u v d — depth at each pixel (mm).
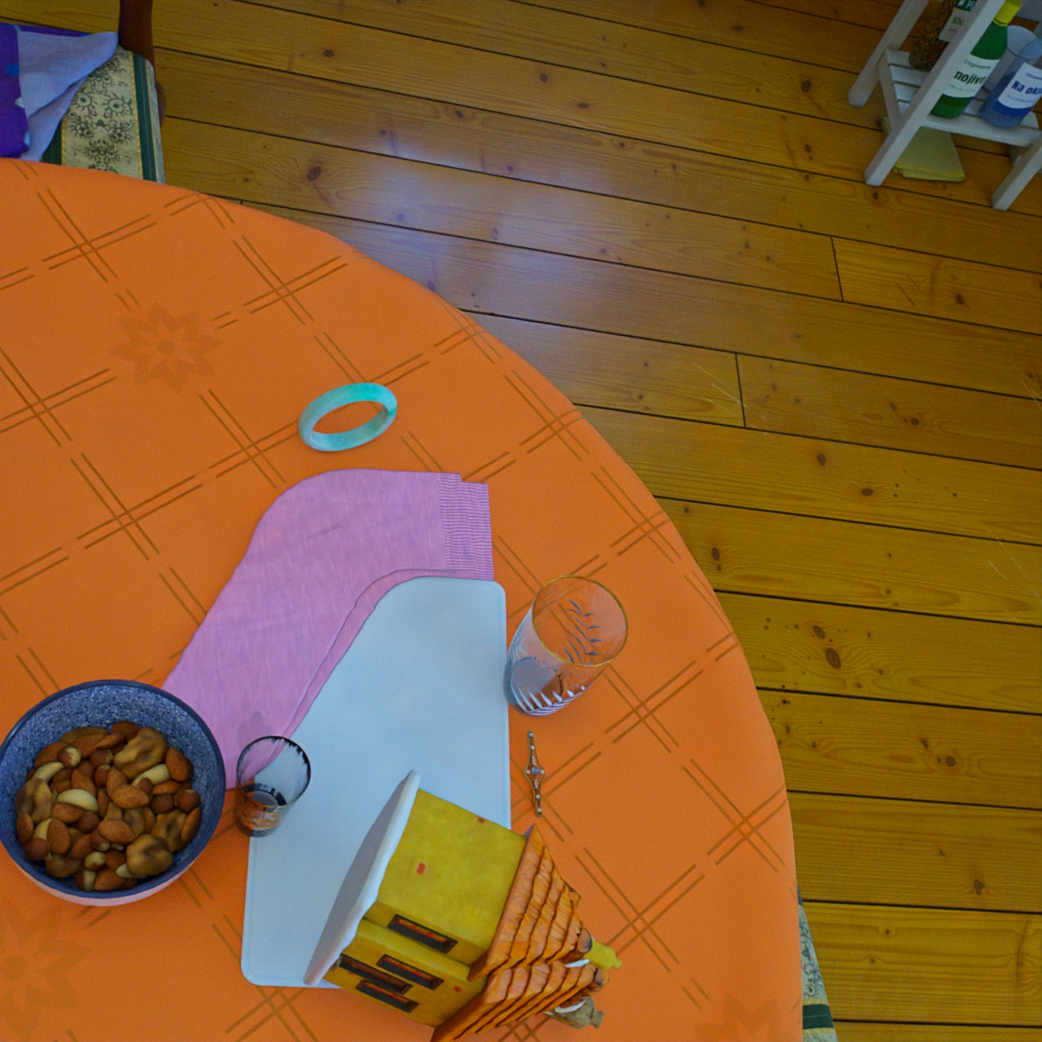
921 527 2153
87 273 1041
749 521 2069
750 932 917
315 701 917
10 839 785
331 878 861
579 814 929
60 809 799
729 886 931
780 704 1923
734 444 2136
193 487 975
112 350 1013
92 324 1020
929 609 2077
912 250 2472
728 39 2632
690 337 2223
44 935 803
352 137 2244
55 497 943
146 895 780
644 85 2500
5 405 967
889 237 2472
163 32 2248
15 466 946
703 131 2481
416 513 1008
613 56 2518
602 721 969
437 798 733
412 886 705
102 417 983
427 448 1044
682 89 2523
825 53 2691
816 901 1794
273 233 1103
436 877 711
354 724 916
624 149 2402
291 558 959
